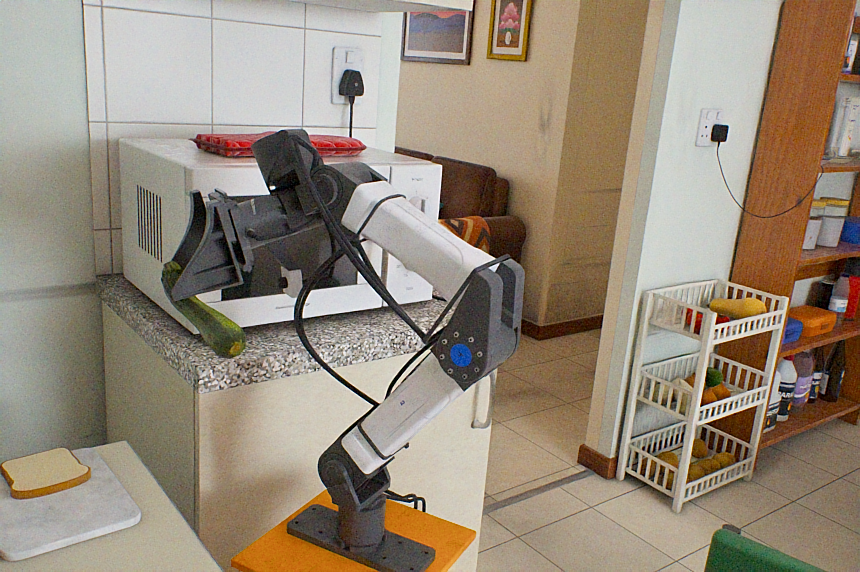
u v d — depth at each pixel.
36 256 1.427
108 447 1.186
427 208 1.352
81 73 1.392
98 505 1.017
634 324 2.603
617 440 2.724
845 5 2.454
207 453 1.174
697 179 2.600
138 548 0.955
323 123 1.697
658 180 2.475
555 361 3.823
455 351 0.850
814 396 3.278
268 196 0.947
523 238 4.046
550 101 3.872
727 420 2.938
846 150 2.961
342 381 1.005
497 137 4.207
